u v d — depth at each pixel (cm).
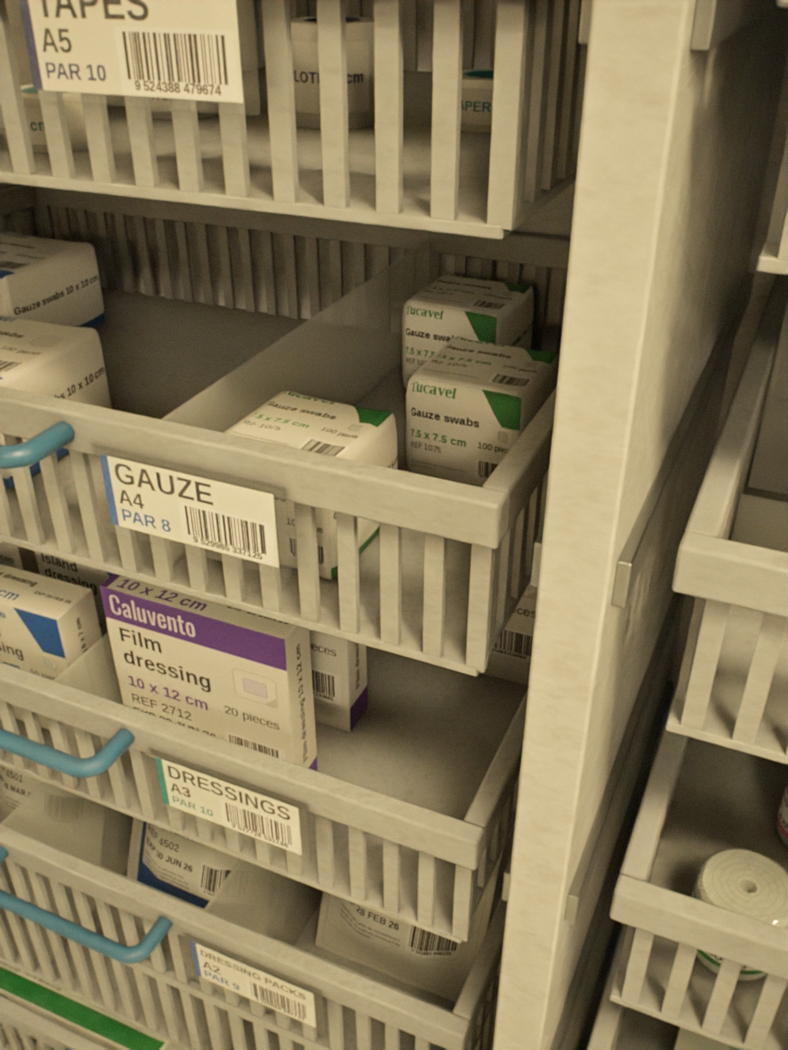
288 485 43.8
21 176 42.4
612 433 34.5
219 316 86.1
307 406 53.9
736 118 43.7
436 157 34.5
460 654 46.6
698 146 34.6
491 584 43.3
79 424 47.4
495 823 54.0
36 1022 90.1
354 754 69.2
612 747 54.2
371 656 78.4
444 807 65.1
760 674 39.5
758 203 66.5
